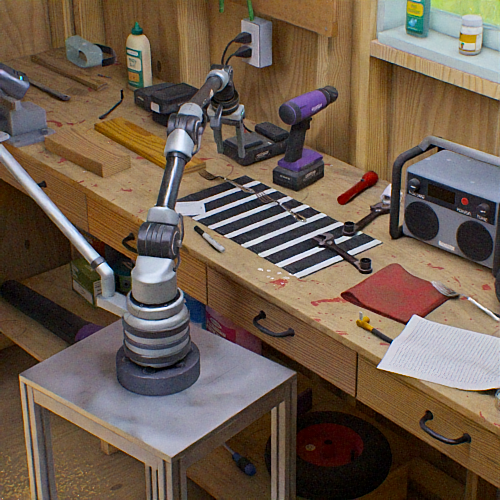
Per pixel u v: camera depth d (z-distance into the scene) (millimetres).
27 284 4164
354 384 2604
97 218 3222
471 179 2760
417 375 2406
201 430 2481
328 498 3142
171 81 3957
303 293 2685
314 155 3163
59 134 3358
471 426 2365
